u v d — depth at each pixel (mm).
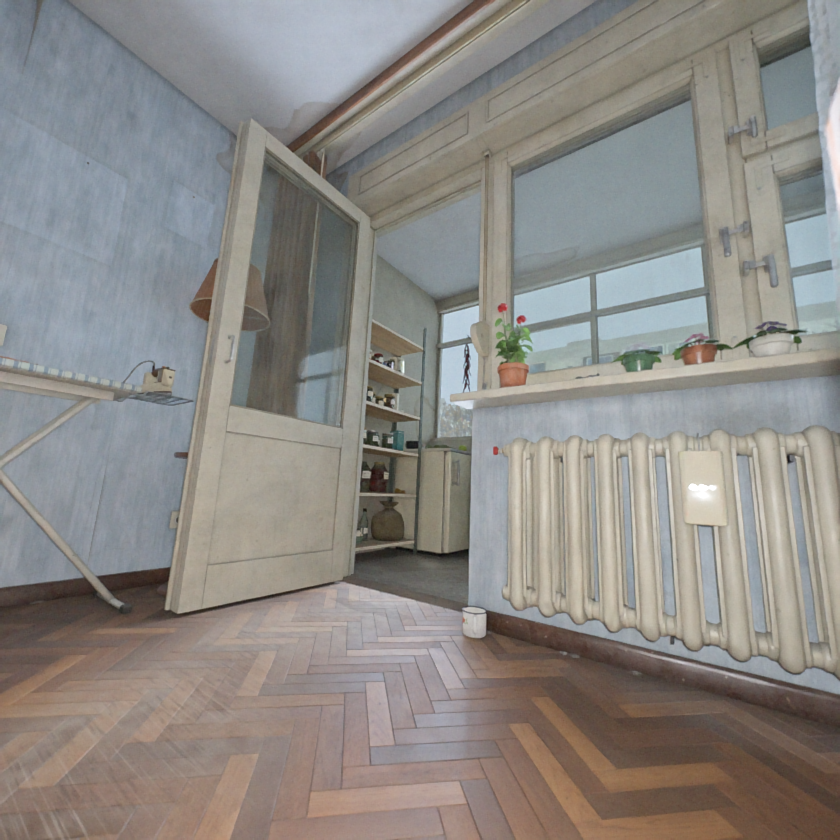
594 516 1295
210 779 657
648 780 704
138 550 1799
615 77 1594
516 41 1793
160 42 1867
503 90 1825
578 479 1186
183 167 2081
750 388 1115
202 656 1112
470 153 1985
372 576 2212
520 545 1255
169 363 1960
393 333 3005
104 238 1771
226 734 776
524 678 1072
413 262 3492
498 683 1037
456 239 3145
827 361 927
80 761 684
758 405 1098
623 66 1552
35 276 1572
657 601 1027
